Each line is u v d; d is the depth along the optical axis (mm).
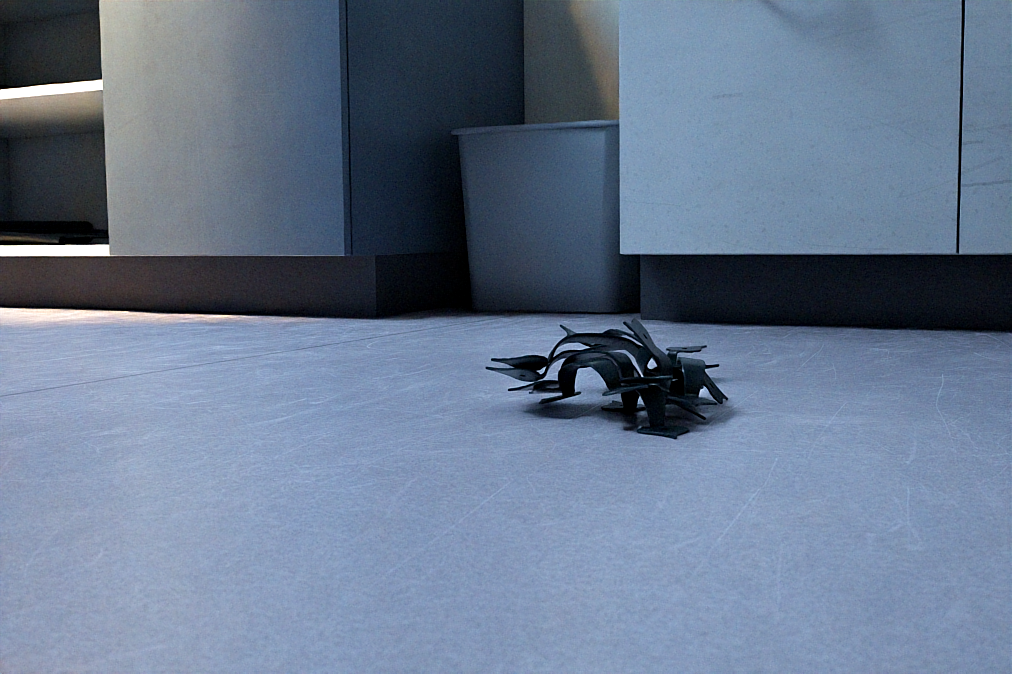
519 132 1882
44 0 2658
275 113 1811
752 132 1555
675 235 1616
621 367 814
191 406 909
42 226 2553
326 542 505
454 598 426
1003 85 1410
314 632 391
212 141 1873
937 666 354
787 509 555
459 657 367
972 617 399
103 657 369
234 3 1828
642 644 376
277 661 365
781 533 512
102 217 2853
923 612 404
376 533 519
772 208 1552
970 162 1435
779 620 398
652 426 782
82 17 2825
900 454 687
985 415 825
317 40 1763
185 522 542
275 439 760
